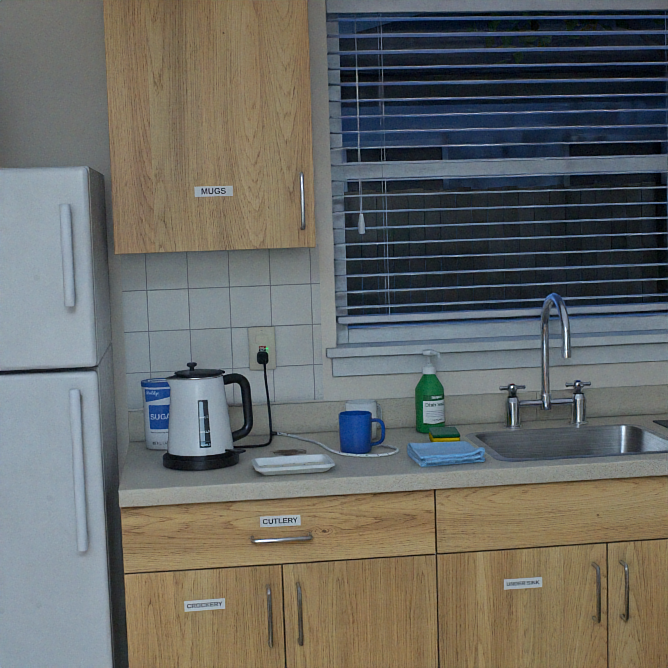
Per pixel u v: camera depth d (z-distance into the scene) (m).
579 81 3.464
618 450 3.322
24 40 3.228
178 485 2.770
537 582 2.893
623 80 3.473
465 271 3.433
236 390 3.367
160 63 2.952
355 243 3.399
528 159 3.422
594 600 2.914
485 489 2.859
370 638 2.859
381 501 2.833
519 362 3.447
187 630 2.808
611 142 3.445
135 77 2.948
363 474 2.823
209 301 3.337
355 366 3.394
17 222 2.626
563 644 2.915
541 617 2.903
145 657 2.802
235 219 3.005
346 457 3.025
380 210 3.391
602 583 2.913
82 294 2.655
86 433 2.682
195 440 2.930
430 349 3.328
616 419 3.429
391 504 2.837
